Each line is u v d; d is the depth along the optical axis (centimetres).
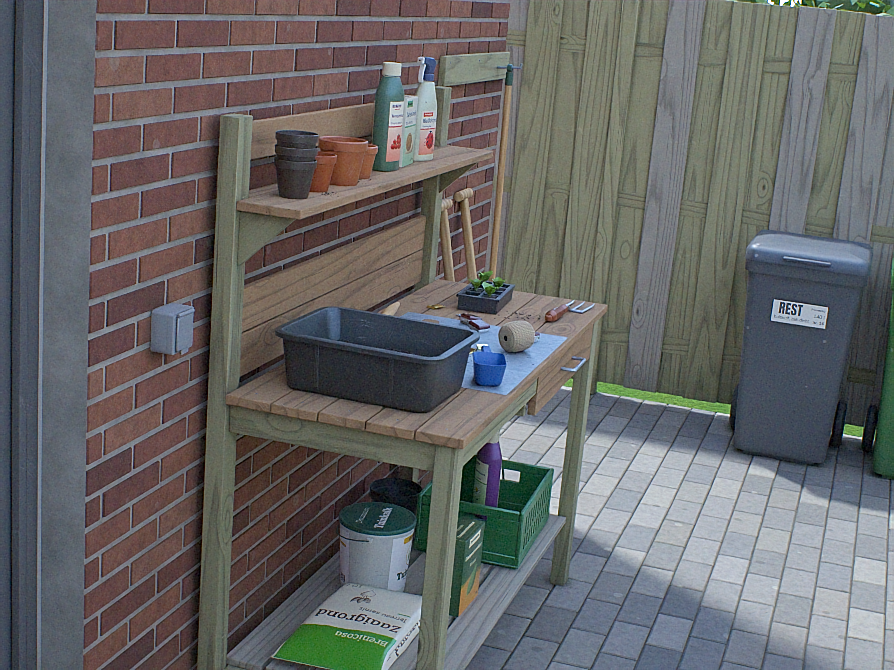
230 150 276.1
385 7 358.3
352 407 286.1
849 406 590.8
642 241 601.8
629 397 623.5
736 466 542.4
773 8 565.4
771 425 549.5
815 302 529.8
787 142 573.4
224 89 279.7
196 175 274.9
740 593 425.0
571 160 605.9
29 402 249.1
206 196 279.6
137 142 250.2
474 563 346.0
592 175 602.5
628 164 598.4
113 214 246.3
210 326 290.4
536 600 407.2
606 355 620.1
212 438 291.9
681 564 442.5
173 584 293.9
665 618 402.6
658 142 590.4
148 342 266.9
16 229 238.5
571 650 377.8
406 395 284.9
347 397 290.2
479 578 364.5
